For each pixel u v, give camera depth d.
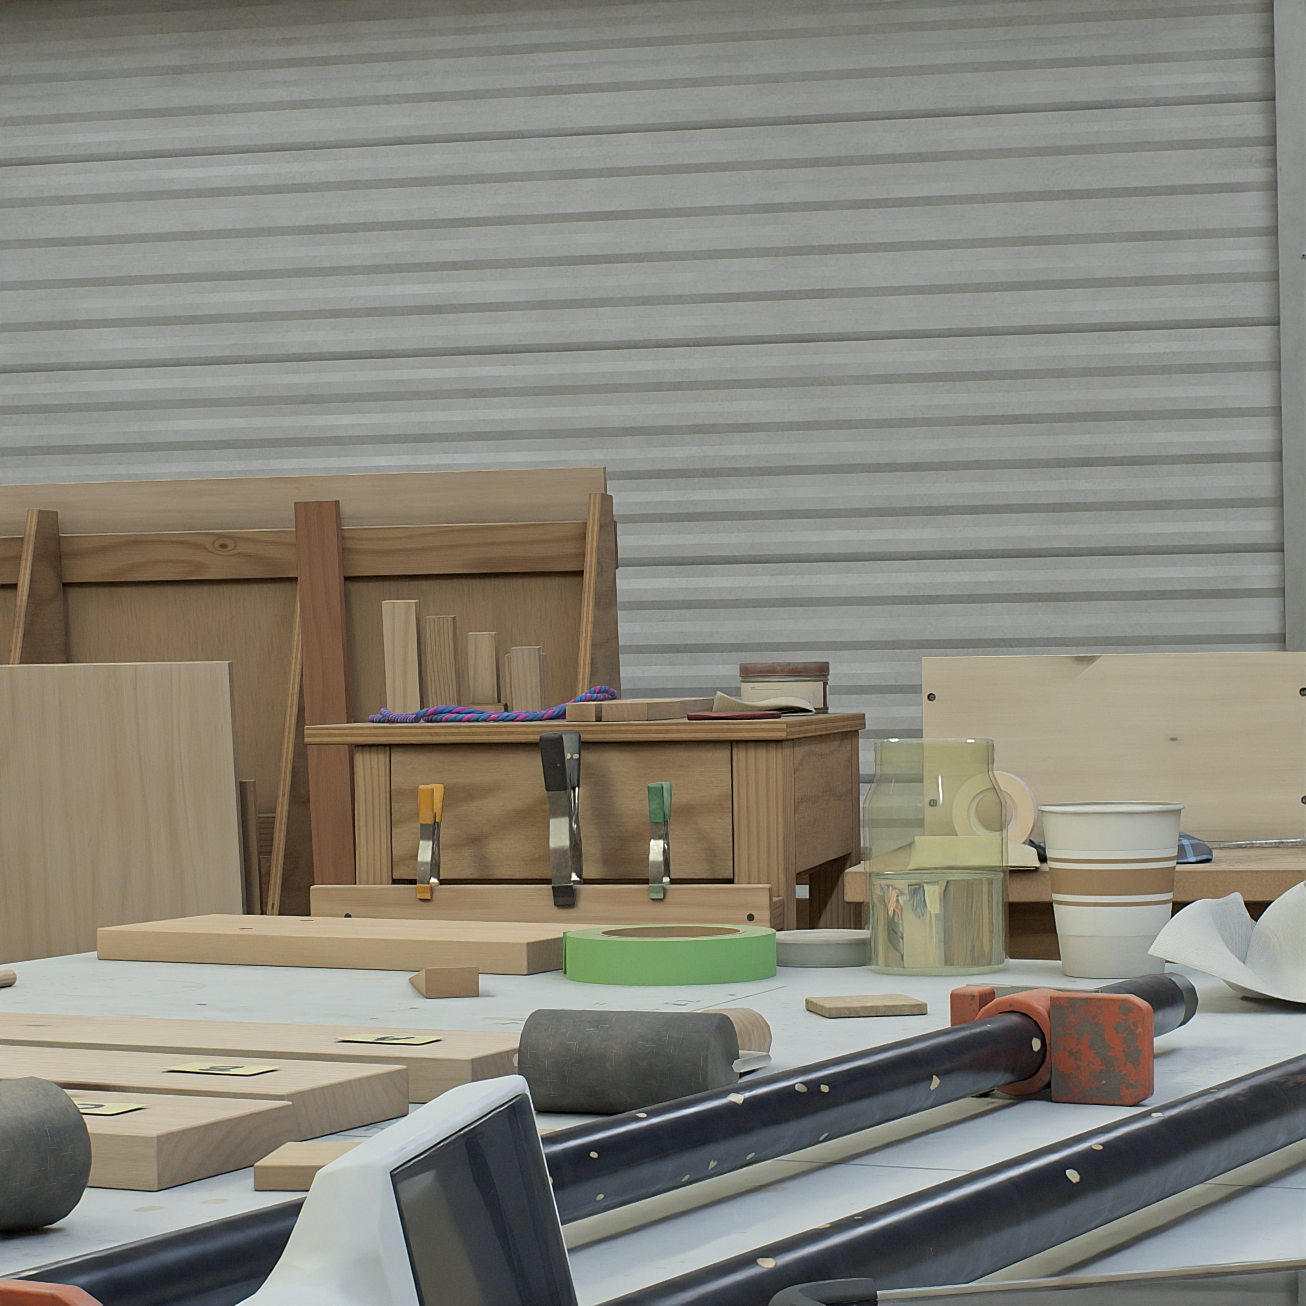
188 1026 1.350
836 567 5.154
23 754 4.265
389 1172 0.473
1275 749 3.224
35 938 4.295
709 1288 0.685
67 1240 0.940
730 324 5.205
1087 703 3.264
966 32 5.142
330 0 5.360
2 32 5.483
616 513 5.233
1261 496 5.016
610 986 1.693
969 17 5.134
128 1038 1.307
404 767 3.161
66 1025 1.360
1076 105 5.101
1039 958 3.016
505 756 3.139
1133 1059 1.192
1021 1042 1.191
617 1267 0.885
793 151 5.184
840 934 1.820
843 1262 0.732
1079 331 5.092
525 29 5.291
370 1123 1.177
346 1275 0.464
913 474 5.138
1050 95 5.107
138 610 4.597
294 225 5.361
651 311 5.239
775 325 5.189
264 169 5.376
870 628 5.135
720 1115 0.979
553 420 5.256
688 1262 0.891
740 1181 1.032
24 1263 0.903
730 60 5.218
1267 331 5.021
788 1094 1.022
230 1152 1.066
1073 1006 1.203
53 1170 0.941
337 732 3.163
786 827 3.093
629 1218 0.965
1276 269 5.022
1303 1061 1.050
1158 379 5.057
